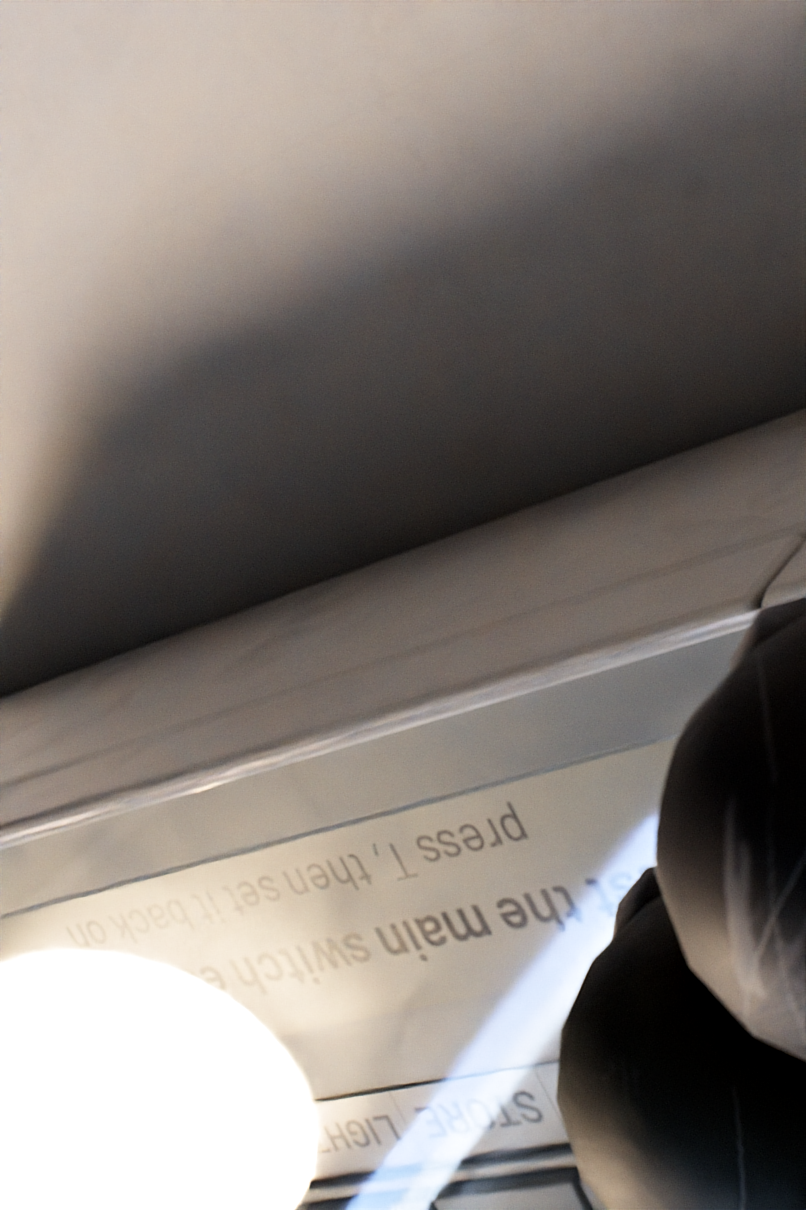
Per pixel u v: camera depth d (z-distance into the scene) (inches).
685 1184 2.96
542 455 17.46
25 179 18.75
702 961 2.55
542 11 15.86
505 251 16.84
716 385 16.47
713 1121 2.93
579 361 16.94
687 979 3.01
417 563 17.57
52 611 20.79
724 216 15.86
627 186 16.13
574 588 14.33
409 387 17.79
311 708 14.76
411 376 17.73
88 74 17.98
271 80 17.18
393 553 18.58
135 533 19.87
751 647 2.75
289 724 14.65
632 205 16.17
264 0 16.91
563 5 15.76
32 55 18.17
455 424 17.73
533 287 16.85
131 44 17.66
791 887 2.40
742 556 13.07
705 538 13.89
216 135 17.64
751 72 15.31
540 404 17.27
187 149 17.83
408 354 17.66
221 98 17.47
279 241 17.79
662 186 15.99
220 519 19.32
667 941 3.09
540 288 16.83
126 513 19.82
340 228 17.46
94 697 18.95
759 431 16.00
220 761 14.74
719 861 2.46
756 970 2.45
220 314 18.38
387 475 18.26
